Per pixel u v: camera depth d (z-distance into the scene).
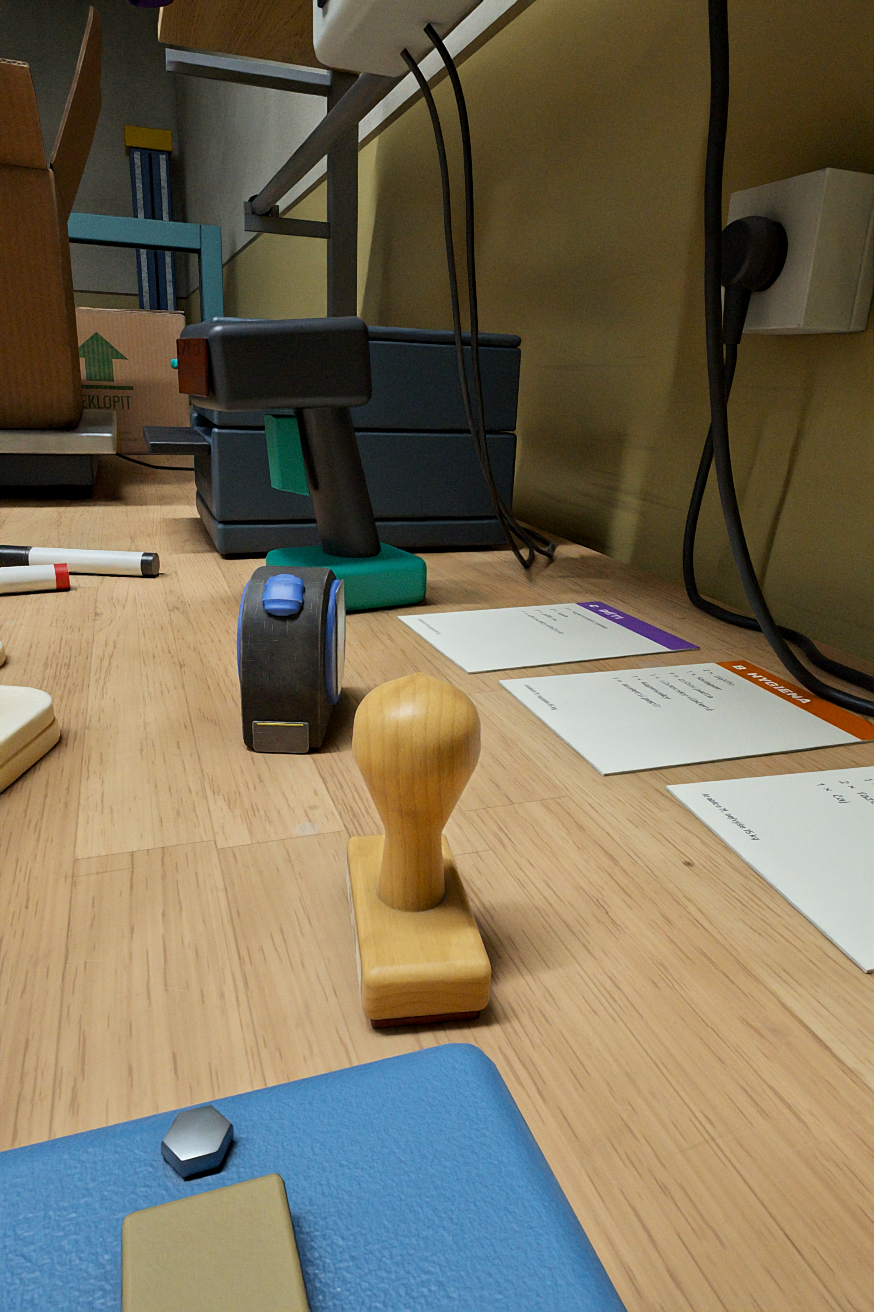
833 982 0.217
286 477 0.501
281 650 0.321
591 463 0.806
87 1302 0.080
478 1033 0.195
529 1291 0.083
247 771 0.316
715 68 0.325
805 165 0.535
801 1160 0.167
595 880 0.257
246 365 0.446
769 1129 0.173
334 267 1.293
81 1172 0.093
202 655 0.438
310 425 0.497
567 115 0.802
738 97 0.586
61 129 0.794
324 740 0.345
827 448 0.534
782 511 0.575
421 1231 0.088
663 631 0.511
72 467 0.885
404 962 0.192
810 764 0.342
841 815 0.299
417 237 1.215
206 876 0.250
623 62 0.711
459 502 0.703
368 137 1.403
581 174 0.786
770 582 0.590
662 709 0.389
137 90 4.725
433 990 0.191
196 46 1.137
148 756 0.324
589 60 0.760
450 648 0.462
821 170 0.461
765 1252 0.149
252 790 0.302
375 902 0.213
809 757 0.349
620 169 0.726
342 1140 0.098
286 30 1.069
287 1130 0.099
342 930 0.229
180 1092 0.176
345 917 0.234
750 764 0.340
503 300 0.962
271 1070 0.182
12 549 0.584
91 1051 0.185
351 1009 0.201
